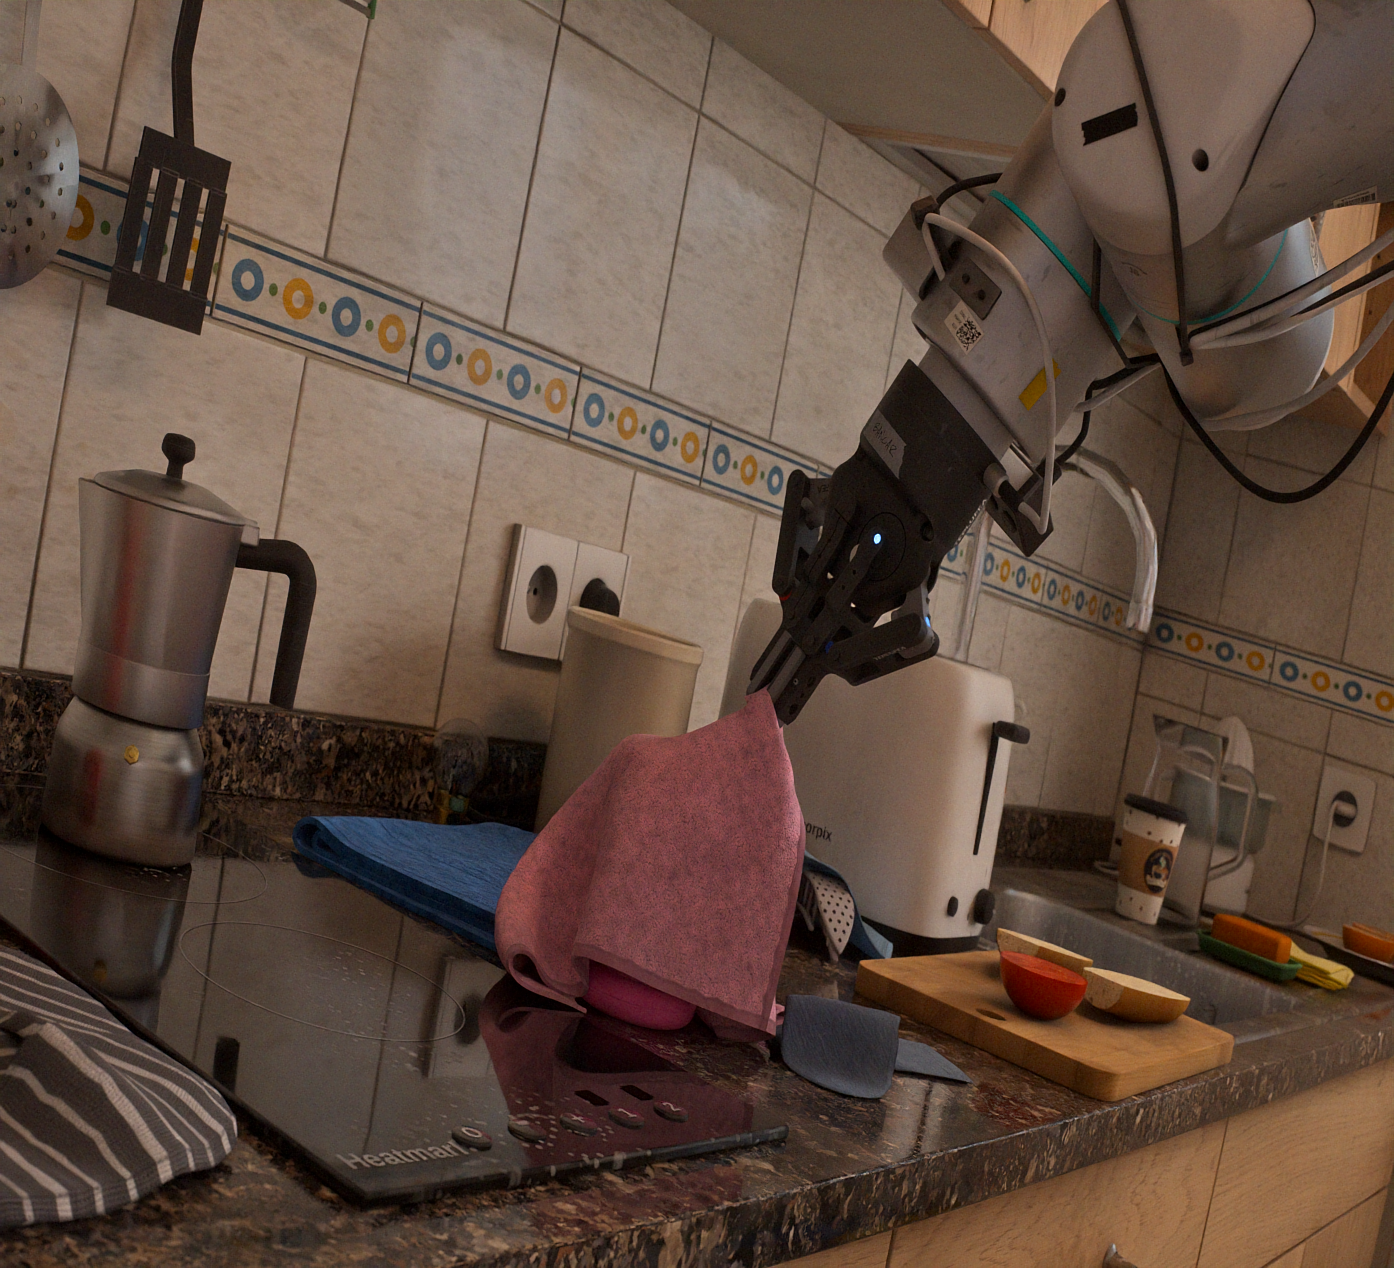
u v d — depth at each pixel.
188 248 1.104
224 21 1.143
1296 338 0.879
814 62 1.550
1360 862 2.392
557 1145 0.751
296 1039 0.774
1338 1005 1.853
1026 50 1.368
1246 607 2.524
